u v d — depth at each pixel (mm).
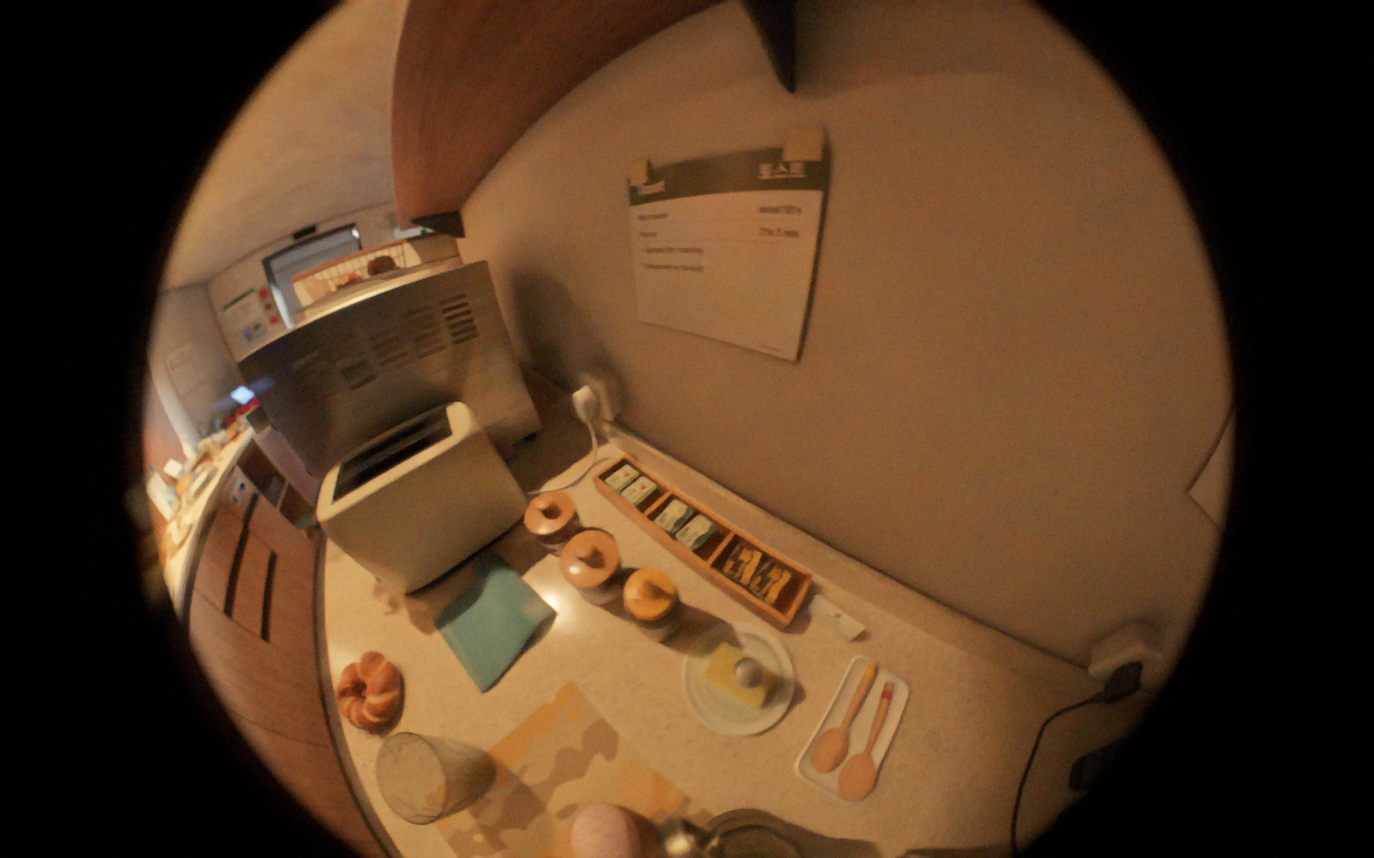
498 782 120
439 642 226
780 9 67
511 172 360
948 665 198
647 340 349
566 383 612
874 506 241
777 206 169
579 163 262
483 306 375
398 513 227
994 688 153
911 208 119
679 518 374
